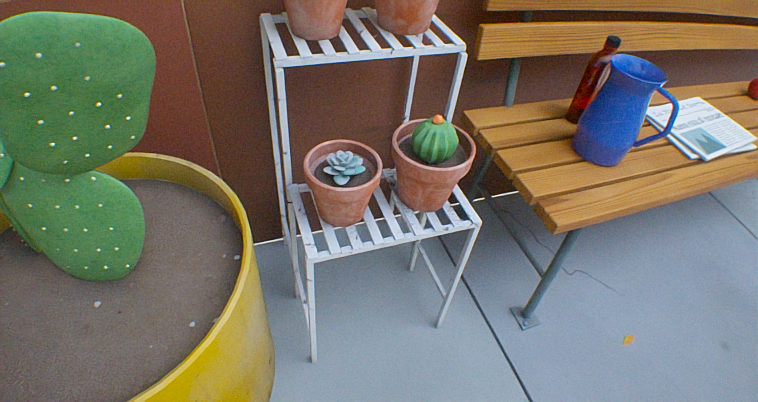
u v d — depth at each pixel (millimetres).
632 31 994
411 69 945
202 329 624
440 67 1000
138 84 434
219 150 961
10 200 522
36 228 558
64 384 537
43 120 390
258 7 769
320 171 713
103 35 356
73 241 582
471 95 1095
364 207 726
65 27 327
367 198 705
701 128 1015
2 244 688
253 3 761
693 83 1385
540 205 787
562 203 792
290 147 1022
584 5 902
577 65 1142
